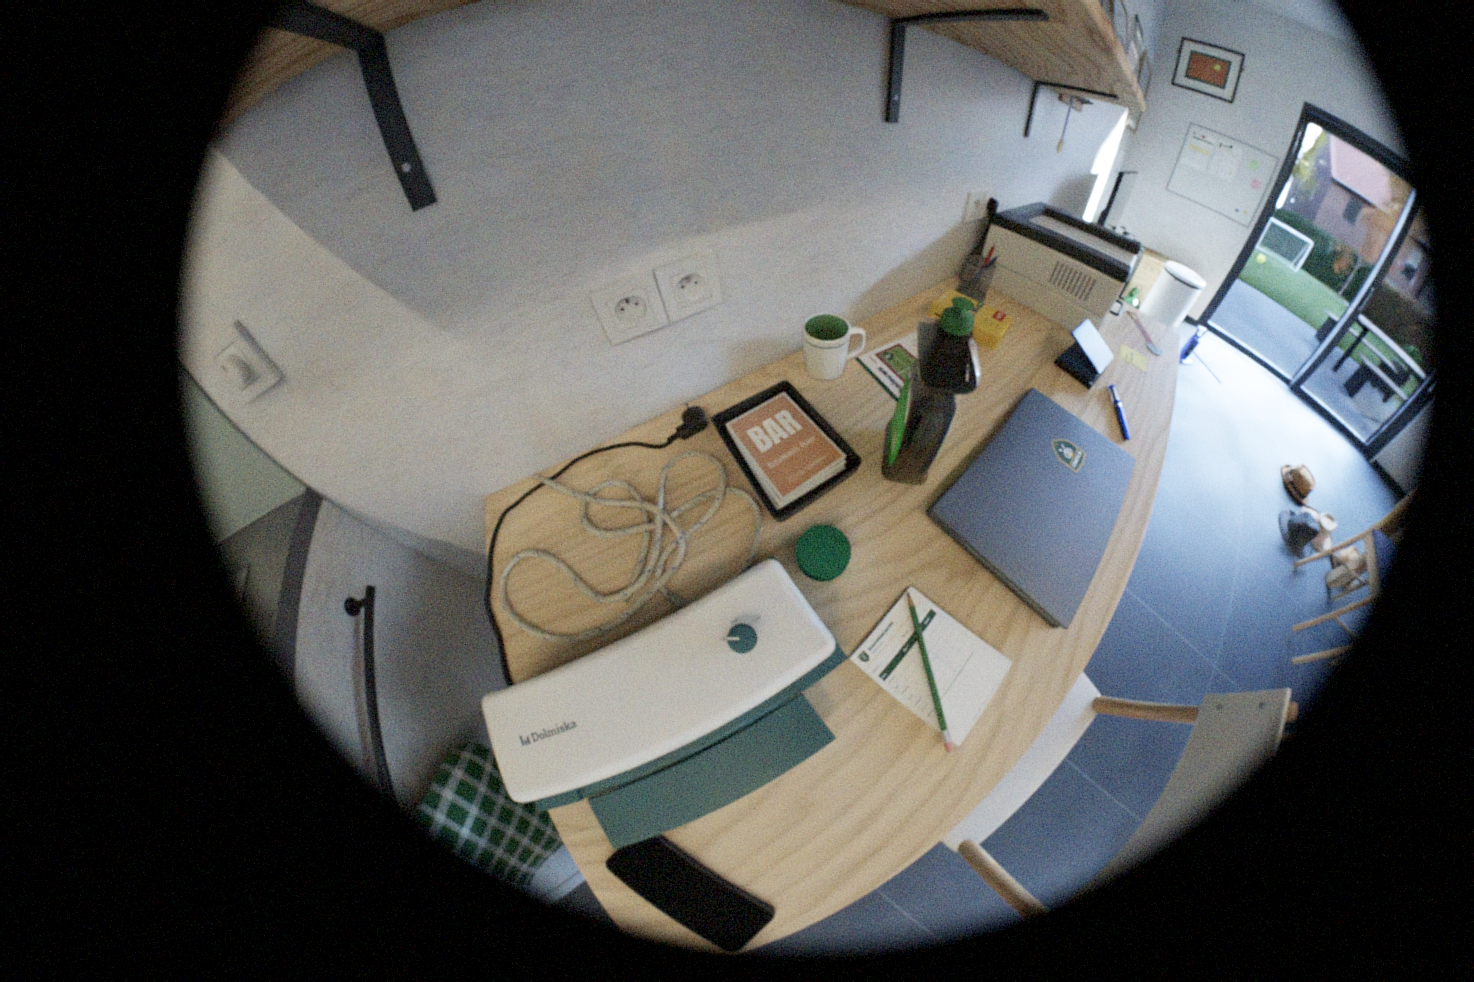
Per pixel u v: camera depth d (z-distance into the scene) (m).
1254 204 1.174
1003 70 0.521
